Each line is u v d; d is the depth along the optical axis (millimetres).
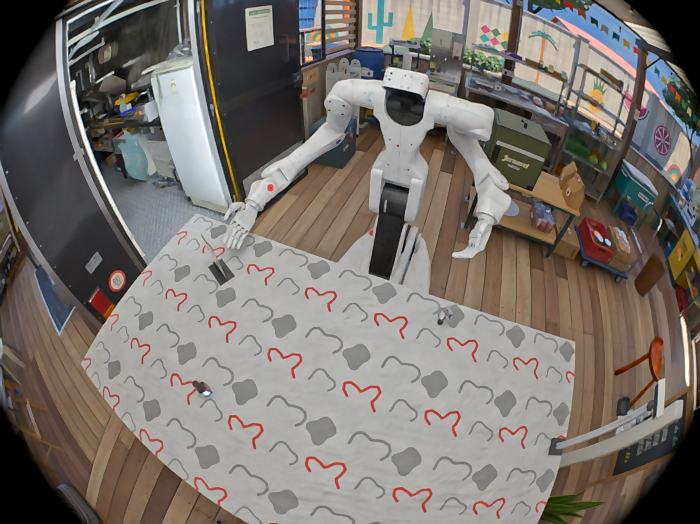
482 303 1832
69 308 1605
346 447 615
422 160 994
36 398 849
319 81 2630
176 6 1359
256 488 517
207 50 1195
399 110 809
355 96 805
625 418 300
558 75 2102
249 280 949
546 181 1936
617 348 1478
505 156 1722
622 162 2441
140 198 2590
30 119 336
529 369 735
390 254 1262
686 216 1569
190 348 770
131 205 2515
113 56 1938
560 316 1734
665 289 1810
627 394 1178
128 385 648
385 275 1338
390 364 771
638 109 1703
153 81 1416
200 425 616
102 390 607
